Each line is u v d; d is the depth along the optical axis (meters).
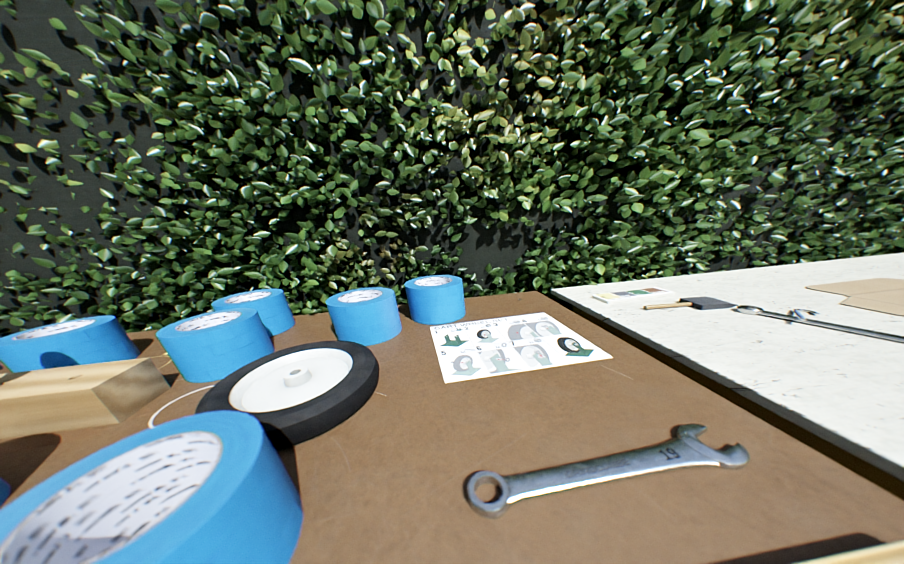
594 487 0.203
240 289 0.647
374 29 0.528
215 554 0.130
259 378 0.350
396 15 0.521
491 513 0.185
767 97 0.578
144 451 0.173
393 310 0.485
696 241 0.768
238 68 0.506
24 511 0.136
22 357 0.382
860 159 0.736
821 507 0.180
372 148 0.552
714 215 0.736
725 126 0.658
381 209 0.621
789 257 0.835
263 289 0.602
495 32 0.519
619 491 0.199
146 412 0.331
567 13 0.508
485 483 0.213
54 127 0.528
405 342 0.467
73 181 0.564
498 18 0.545
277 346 0.489
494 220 0.704
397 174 0.616
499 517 0.188
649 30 0.541
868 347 0.353
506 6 0.539
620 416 0.269
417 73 0.564
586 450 0.235
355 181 0.609
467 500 0.201
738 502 0.186
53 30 0.477
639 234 0.762
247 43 0.512
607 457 0.220
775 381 0.302
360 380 0.309
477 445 0.248
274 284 0.636
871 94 0.658
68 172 0.557
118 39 0.475
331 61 0.517
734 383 0.309
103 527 0.159
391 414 0.296
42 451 0.280
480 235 0.715
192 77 0.510
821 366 0.322
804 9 0.536
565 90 0.568
